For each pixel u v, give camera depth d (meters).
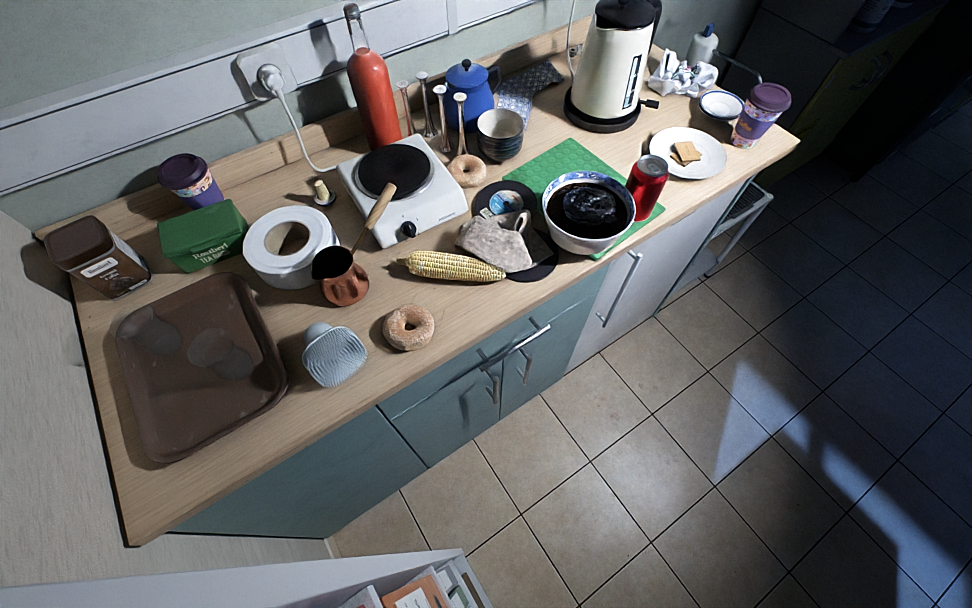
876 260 1.901
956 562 1.331
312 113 0.907
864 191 2.107
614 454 1.492
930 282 1.843
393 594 0.381
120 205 0.797
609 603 1.280
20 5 0.573
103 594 0.102
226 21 0.710
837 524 1.384
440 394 0.903
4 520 0.451
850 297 1.806
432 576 0.620
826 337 1.714
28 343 0.618
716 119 0.974
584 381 1.625
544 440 1.517
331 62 0.815
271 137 0.895
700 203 0.881
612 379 1.628
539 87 1.058
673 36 1.404
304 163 0.930
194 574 0.136
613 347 1.694
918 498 1.421
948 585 1.301
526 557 1.339
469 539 1.364
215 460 0.625
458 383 0.917
